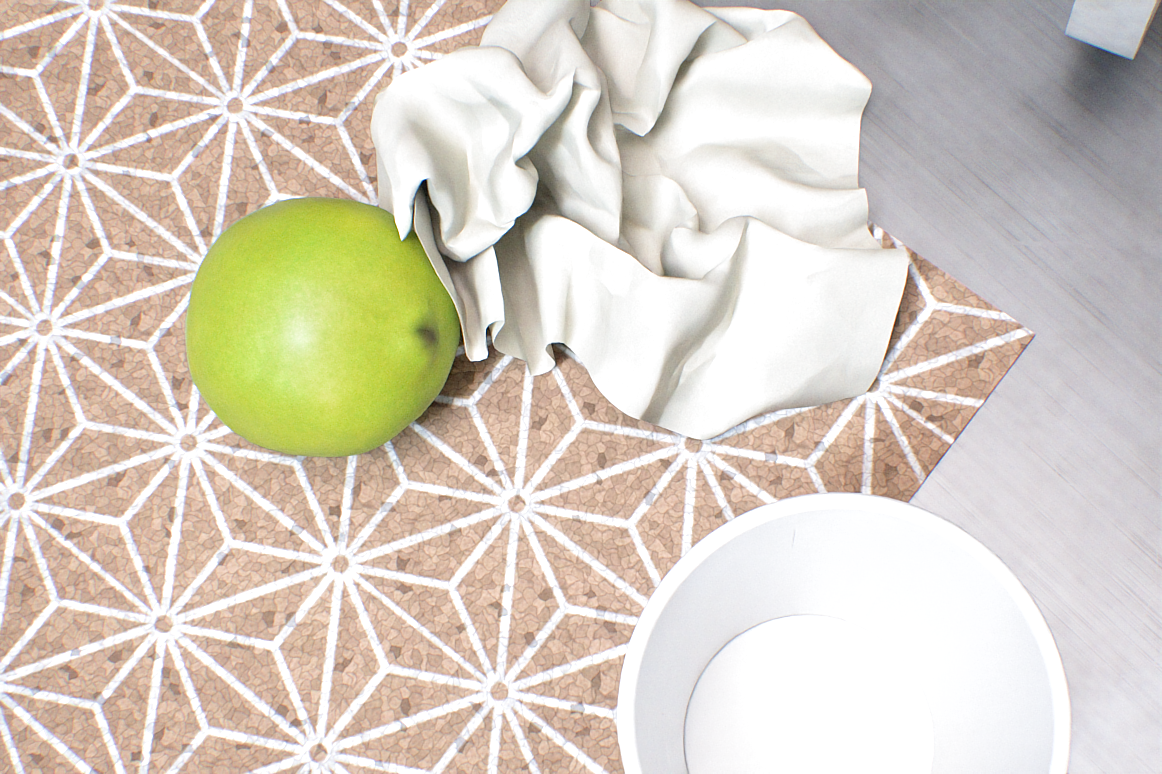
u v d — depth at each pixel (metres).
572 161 0.496
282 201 0.491
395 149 0.471
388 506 0.516
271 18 0.558
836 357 0.496
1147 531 0.498
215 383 0.474
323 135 0.546
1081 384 0.509
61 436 0.530
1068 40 0.535
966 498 0.505
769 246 0.494
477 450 0.518
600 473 0.513
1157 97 0.528
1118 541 0.498
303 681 0.506
